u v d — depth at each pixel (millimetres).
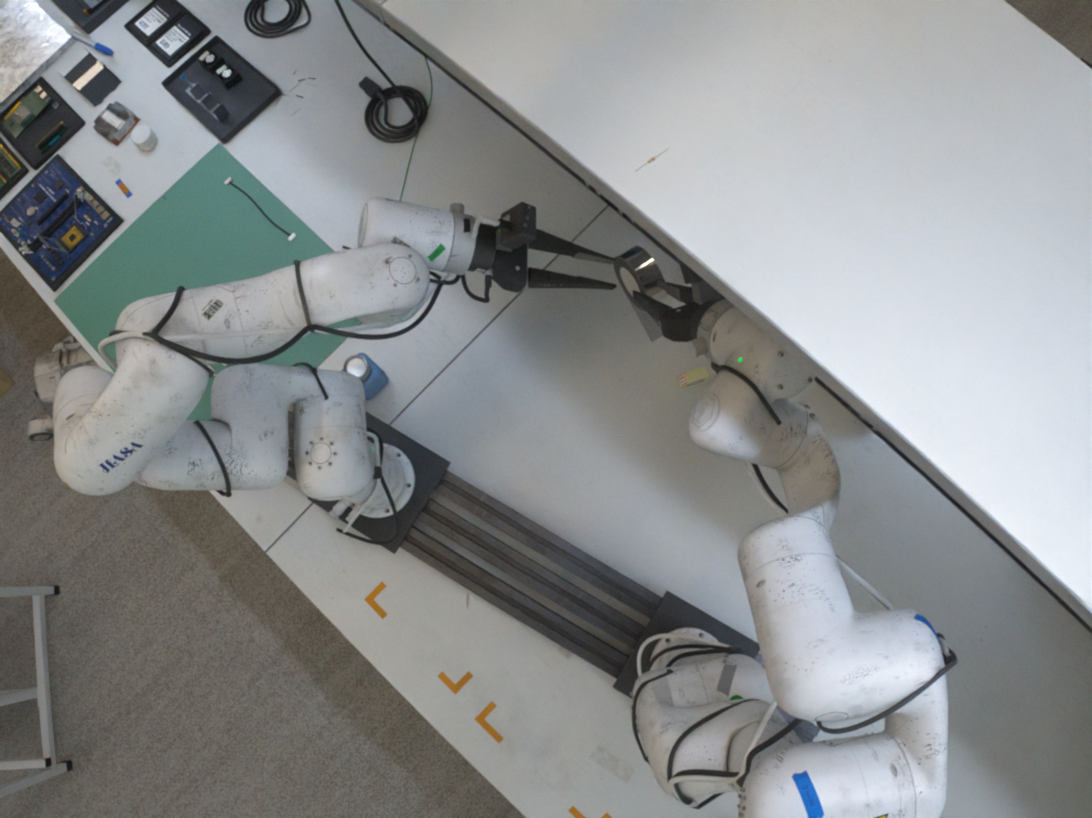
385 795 1910
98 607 2032
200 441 814
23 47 1464
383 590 1224
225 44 1447
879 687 533
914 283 466
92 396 710
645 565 1222
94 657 2001
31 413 2161
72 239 1365
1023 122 490
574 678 1187
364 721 1953
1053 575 425
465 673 1192
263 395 867
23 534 2081
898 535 1221
